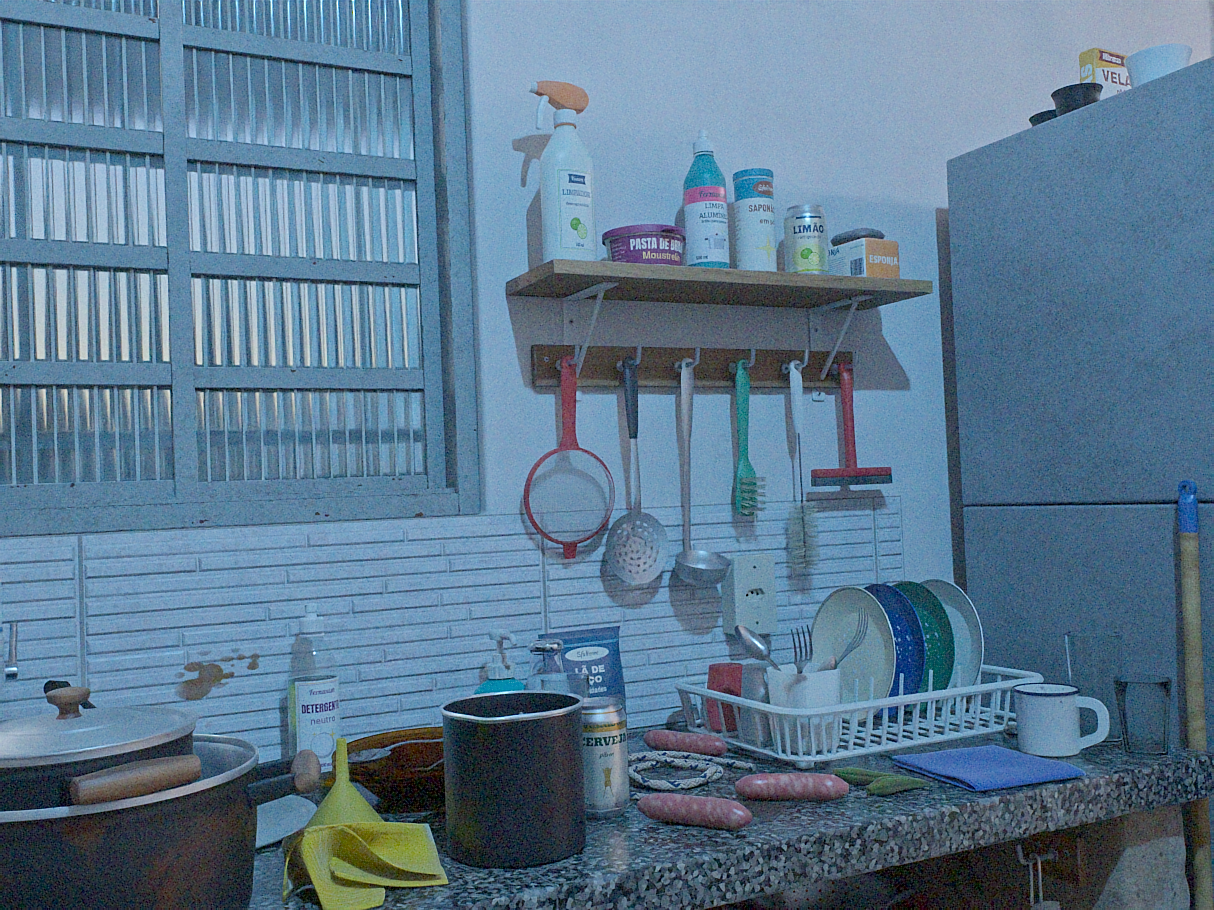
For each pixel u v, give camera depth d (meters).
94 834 0.887
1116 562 1.650
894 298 1.833
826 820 1.228
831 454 1.908
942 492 2.010
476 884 1.070
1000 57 2.116
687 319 1.797
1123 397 1.633
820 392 1.897
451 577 1.600
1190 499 1.525
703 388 1.805
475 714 1.234
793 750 1.456
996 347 1.840
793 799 1.307
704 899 1.122
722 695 1.549
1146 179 1.594
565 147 1.597
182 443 1.501
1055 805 1.331
